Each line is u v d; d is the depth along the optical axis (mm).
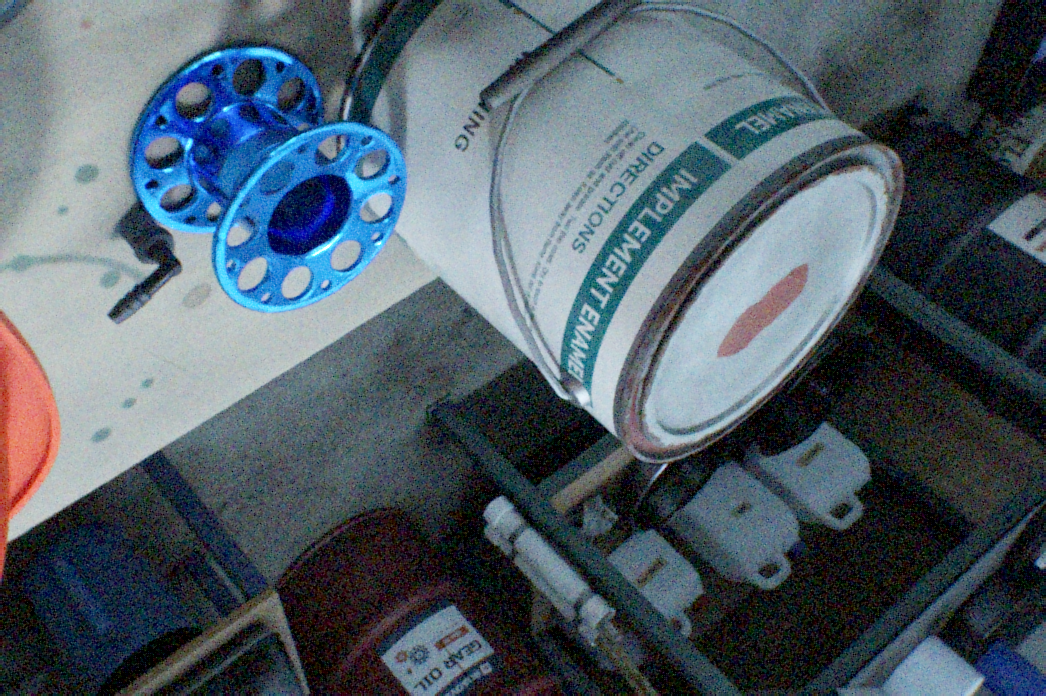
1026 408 2576
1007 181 2671
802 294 504
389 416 2169
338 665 2162
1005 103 2990
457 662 2118
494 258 478
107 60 433
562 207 451
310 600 2225
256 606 1586
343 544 2264
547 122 460
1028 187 2661
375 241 499
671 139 440
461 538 2694
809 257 483
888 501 2814
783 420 2651
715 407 522
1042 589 2368
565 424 2709
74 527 1770
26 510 552
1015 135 3198
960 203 2632
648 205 433
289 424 1972
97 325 509
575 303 451
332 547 2260
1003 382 2577
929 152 2721
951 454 2899
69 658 1684
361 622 2174
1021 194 2639
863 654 1950
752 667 2554
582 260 445
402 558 2265
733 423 546
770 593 2662
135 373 543
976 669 2350
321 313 607
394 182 483
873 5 2449
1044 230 2566
